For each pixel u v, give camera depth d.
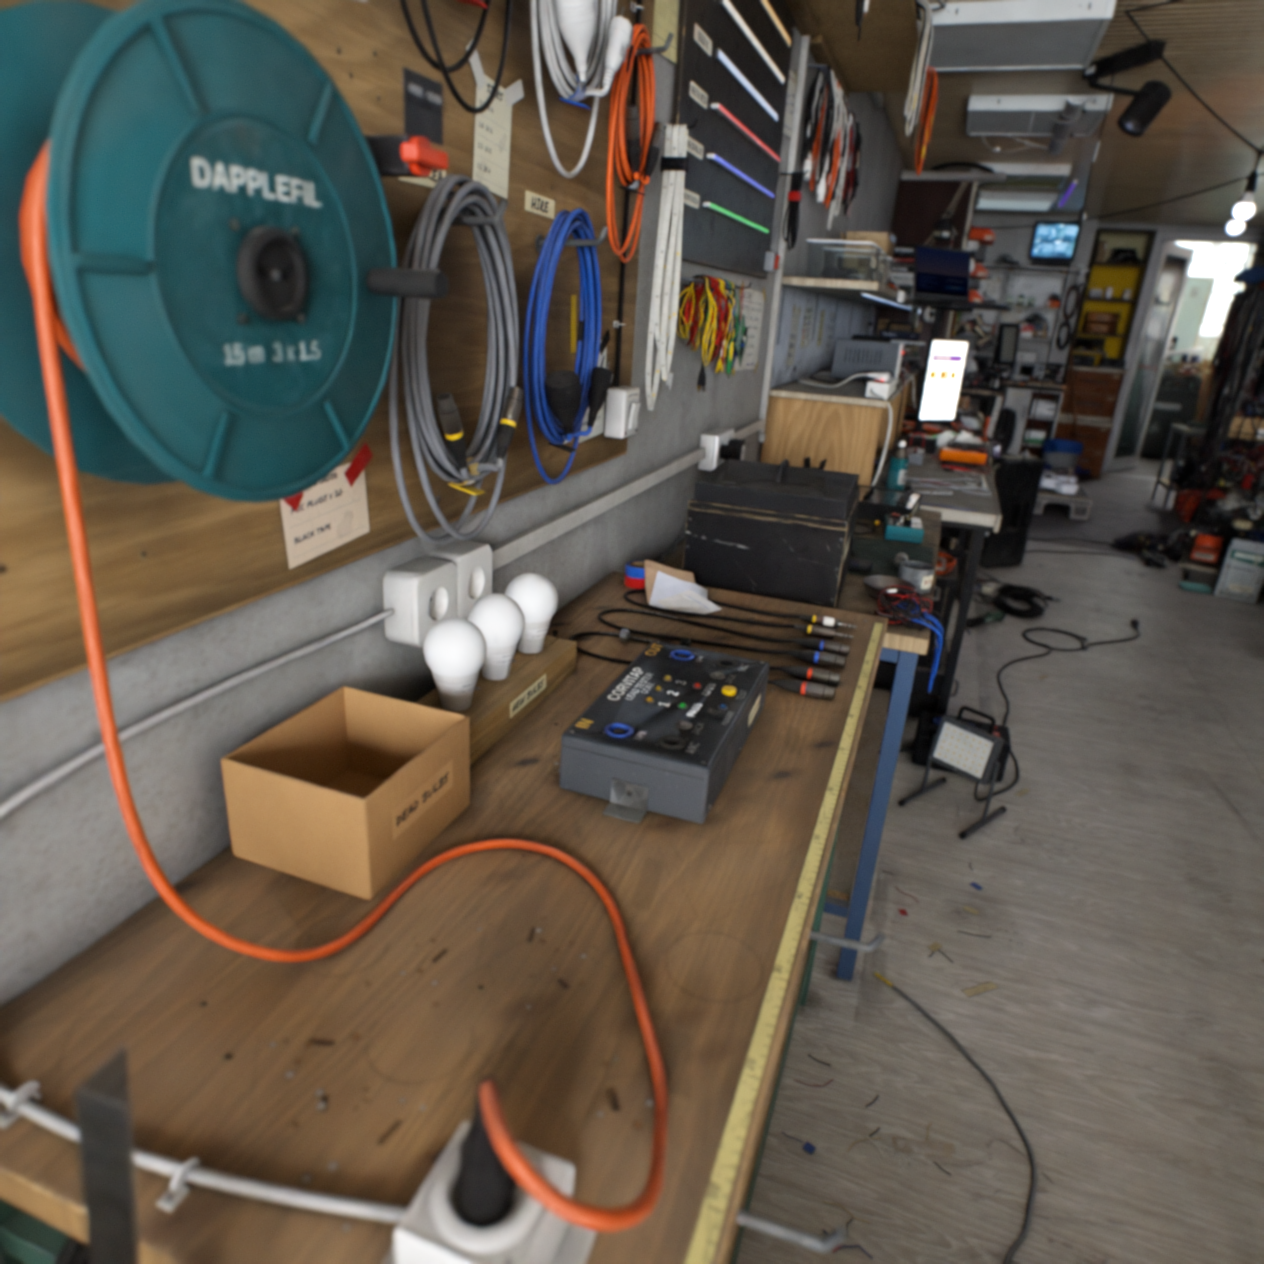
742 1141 0.536
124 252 0.422
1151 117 3.159
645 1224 0.484
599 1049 0.597
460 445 0.867
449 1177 0.445
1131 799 2.638
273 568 0.755
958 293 3.934
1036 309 8.013
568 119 1.117
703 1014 0.633
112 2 0.527
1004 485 4.848
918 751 2.741
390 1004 0.622
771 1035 0.617
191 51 0.436
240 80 0.467
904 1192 1.401
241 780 0.733
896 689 1.600
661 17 1.383
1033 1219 1.371
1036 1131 1.523
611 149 1.153
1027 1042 1.713
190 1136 0.516
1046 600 4.522
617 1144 0.529
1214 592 4.815
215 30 0.447
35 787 0.584
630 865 0.796
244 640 0.762
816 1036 1.698
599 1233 0.477
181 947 0.661
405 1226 0.425
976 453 3.511
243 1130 0.522
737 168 1.921
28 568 0.543
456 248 0.930
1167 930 2.063
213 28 0.445
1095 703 3.306
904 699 1.601
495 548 1.163
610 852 0.813
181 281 0.455
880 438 3.712
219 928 0.683
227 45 0.455
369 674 0.955
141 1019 0.594
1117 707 3.284
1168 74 3.419
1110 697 3.370
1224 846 2.423
